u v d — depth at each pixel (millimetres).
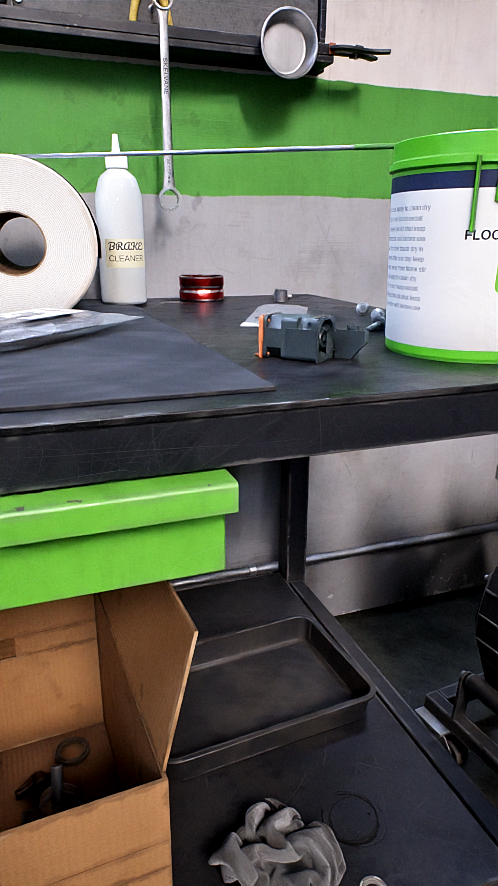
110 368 543
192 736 985
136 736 704
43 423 397
